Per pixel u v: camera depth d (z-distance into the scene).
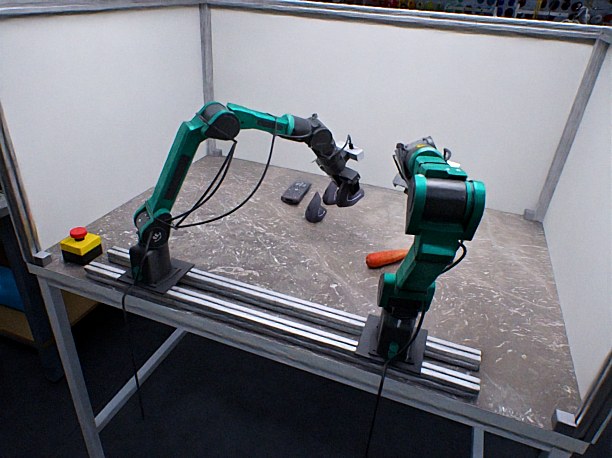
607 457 1.744
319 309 0.994
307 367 0.949
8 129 0.976
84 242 1.125
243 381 1.966
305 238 1.309
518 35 1.297
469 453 1.725
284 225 1.369
